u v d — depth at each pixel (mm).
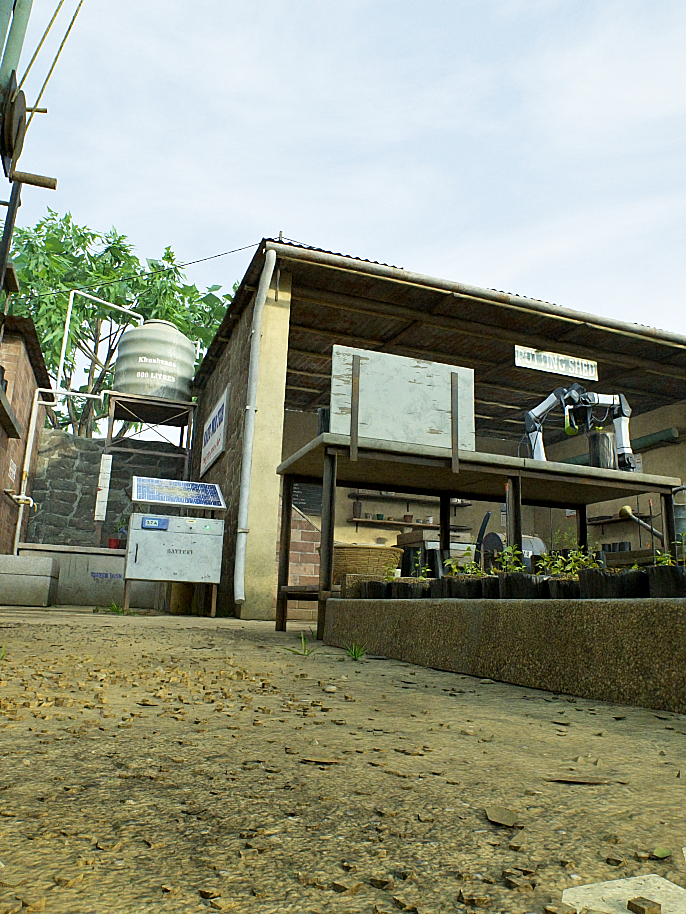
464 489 3236
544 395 7944
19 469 6507
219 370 6988
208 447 6918
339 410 2442
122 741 548
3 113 1437
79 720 640
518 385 7792
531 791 435
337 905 265
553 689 1040
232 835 343
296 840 337
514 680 1135
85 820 347
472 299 5317
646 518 7974
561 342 5997
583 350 6083
